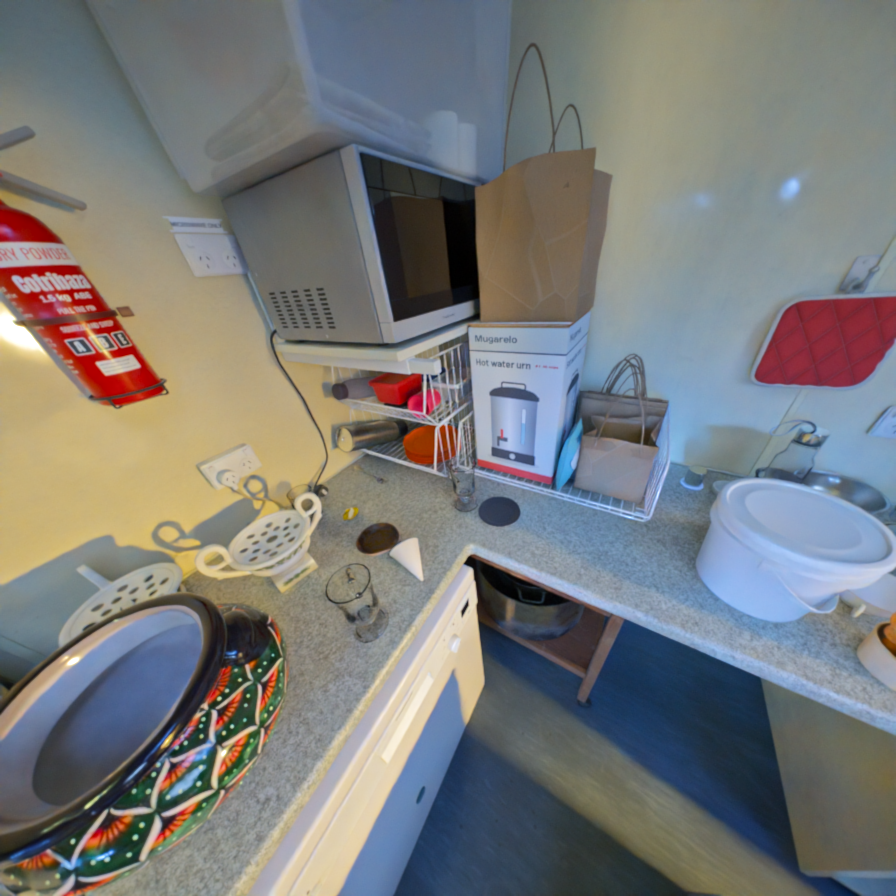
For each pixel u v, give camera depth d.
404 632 0.552
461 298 0.684
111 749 0.401
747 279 0.626
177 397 0.626
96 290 0.455
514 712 1.121
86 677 0.366
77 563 0.557
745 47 0.489
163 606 0.398
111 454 0.562
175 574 0.565
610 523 0.726
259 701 0.363
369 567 0.683
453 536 0.738
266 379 0.768
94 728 0.397
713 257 0.634
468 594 0.726
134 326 0.551
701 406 0.791
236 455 0.719
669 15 0.509
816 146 0.504
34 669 0.342
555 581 0.617
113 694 0.420
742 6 0.472
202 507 0.710
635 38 0.538
